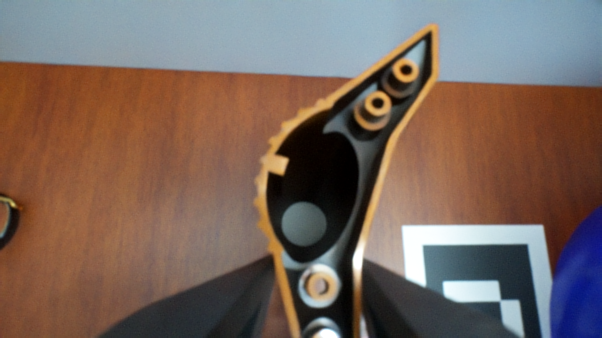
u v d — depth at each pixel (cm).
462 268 27.5
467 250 27.9
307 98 29.8
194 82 29.5
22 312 25.1
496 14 23.0
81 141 27.9
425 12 22.9
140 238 26.6
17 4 22.8
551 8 22.5
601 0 21.9
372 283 11.7
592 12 22.9
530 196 29.1
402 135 29.6
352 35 25.1
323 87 30.1
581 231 27.7
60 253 26.1
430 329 8.2
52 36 25.7
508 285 27.5
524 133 30.3
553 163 29.9
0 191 26.8
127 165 27.7
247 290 10.6
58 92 28.6
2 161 27.2
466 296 27.1
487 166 29.5
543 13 22.9
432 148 29.5
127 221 26.8
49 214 26.6
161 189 27.5
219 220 27.3
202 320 8.4
